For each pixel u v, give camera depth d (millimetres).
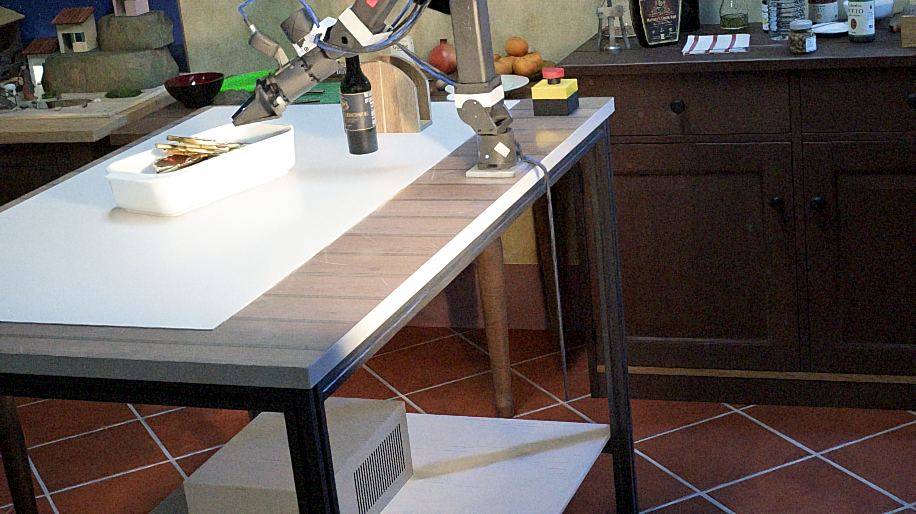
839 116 3510
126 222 2510
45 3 4596
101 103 4220
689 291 3768
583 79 3682
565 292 4377
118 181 2534
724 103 3588
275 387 1871
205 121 3173
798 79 3515
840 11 3878
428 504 2973
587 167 3751
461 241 2282
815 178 3575
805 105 3528
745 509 3311
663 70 3591
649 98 3644
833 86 3493
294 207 2490
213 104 4110
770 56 3523
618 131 3695
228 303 2077
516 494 2975
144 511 3599
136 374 1925
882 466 3431
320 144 2879
